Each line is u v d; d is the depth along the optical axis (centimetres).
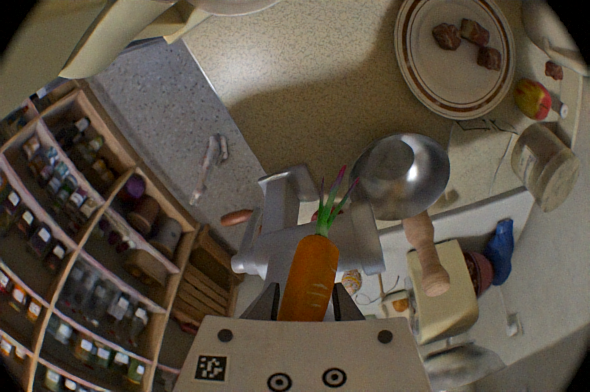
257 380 6.3
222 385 6.0
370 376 6.2
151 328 118.1
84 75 8.9
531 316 36.8
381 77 23.8
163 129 121.1
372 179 32.8
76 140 103.1
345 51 22.1
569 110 15.2
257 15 19.5
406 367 6.2
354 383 6.0
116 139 115.4
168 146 129.6
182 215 161.6
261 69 24.3
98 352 75.7
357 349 7.3
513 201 34.4
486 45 15.2
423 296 38.7
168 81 100.3
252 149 32.4
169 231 153.7
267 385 6.1
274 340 7.9
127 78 96.0
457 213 38.9
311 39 21.4
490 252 41.2
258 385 6.1
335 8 18.5
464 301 33.7
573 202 20.6
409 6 15.7
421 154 28.5
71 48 5.6
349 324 8.5
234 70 24.4
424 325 35.2
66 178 84.6
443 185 27.3
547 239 31.4
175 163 138.7
